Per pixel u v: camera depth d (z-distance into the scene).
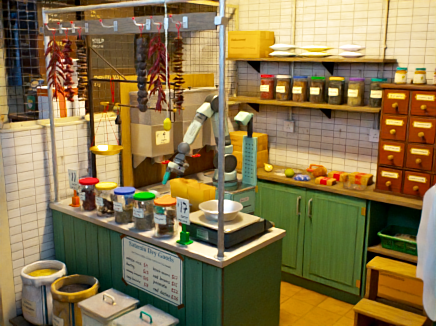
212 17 1.915
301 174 3.707
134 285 2.509
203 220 2.311
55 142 2.817
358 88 3.301
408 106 3.012
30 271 2.802
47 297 2.665
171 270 2.308
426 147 2.979
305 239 3.545
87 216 2.662
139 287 2.485
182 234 2.276
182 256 2.244
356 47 3.252
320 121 3.726
